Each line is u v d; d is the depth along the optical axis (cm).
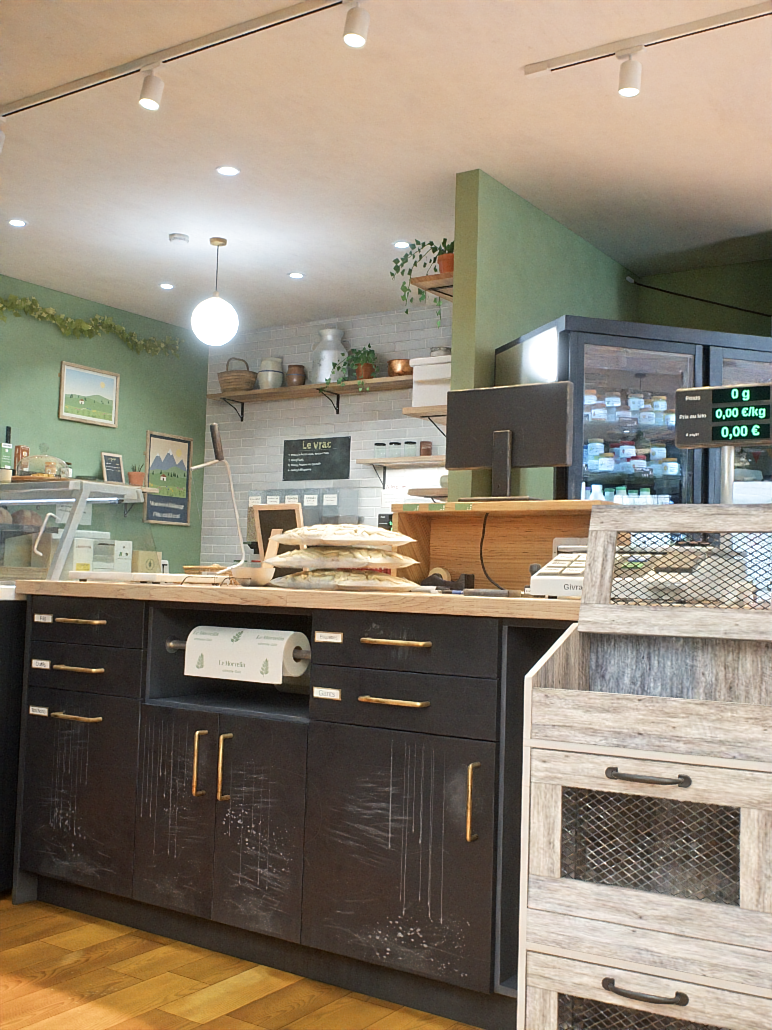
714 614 184.1
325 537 262.5
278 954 265.3
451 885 232.7
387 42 376.7
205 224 577.2
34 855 307.4
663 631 187.0
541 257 539.8
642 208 533.1
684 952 160.4
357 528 272.2
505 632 232.0
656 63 385.9
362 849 245.9
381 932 241.6
